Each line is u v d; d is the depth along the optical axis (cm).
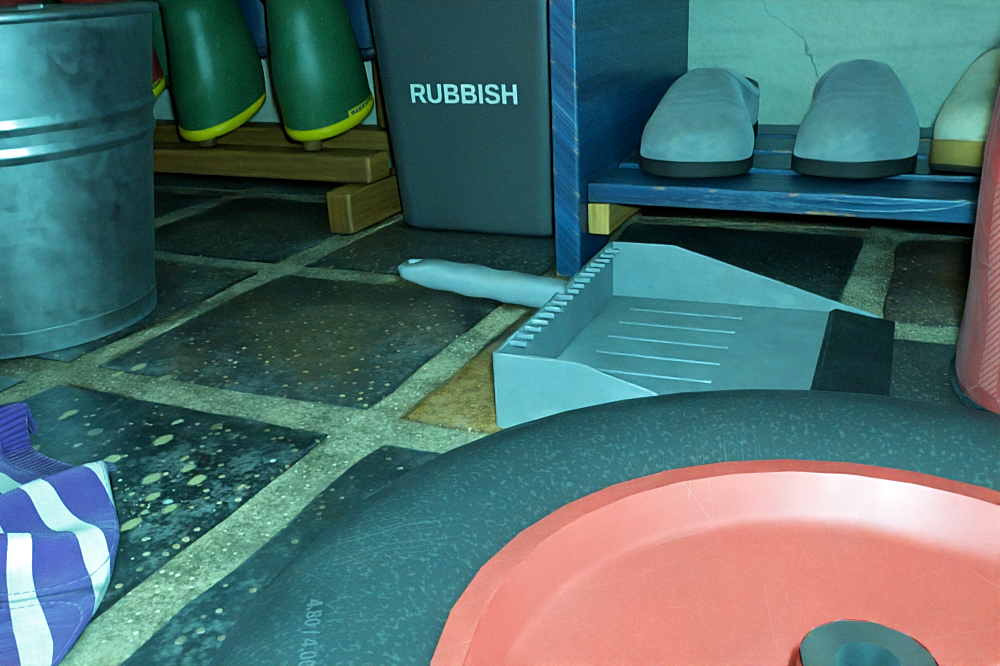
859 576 31.3
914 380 59.6
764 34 104.0
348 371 65.1
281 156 104.6
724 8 104.8
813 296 70.4
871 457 34.2
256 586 42.4
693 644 29.2
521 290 64.8
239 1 113.8
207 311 79.0
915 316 69.9
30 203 66.0
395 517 30.2
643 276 75.0
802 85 104.3
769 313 70.7
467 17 88.1
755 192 75.5
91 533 45.6
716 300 73.4
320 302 79.2
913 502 32.4
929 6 96.6
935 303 72.3
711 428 35.6
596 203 81.5
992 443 33.3
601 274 72.8
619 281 76.0
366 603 26.3
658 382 60.1
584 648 28.4
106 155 69.1
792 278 79.5
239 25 107.6
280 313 77.0
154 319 77.2
